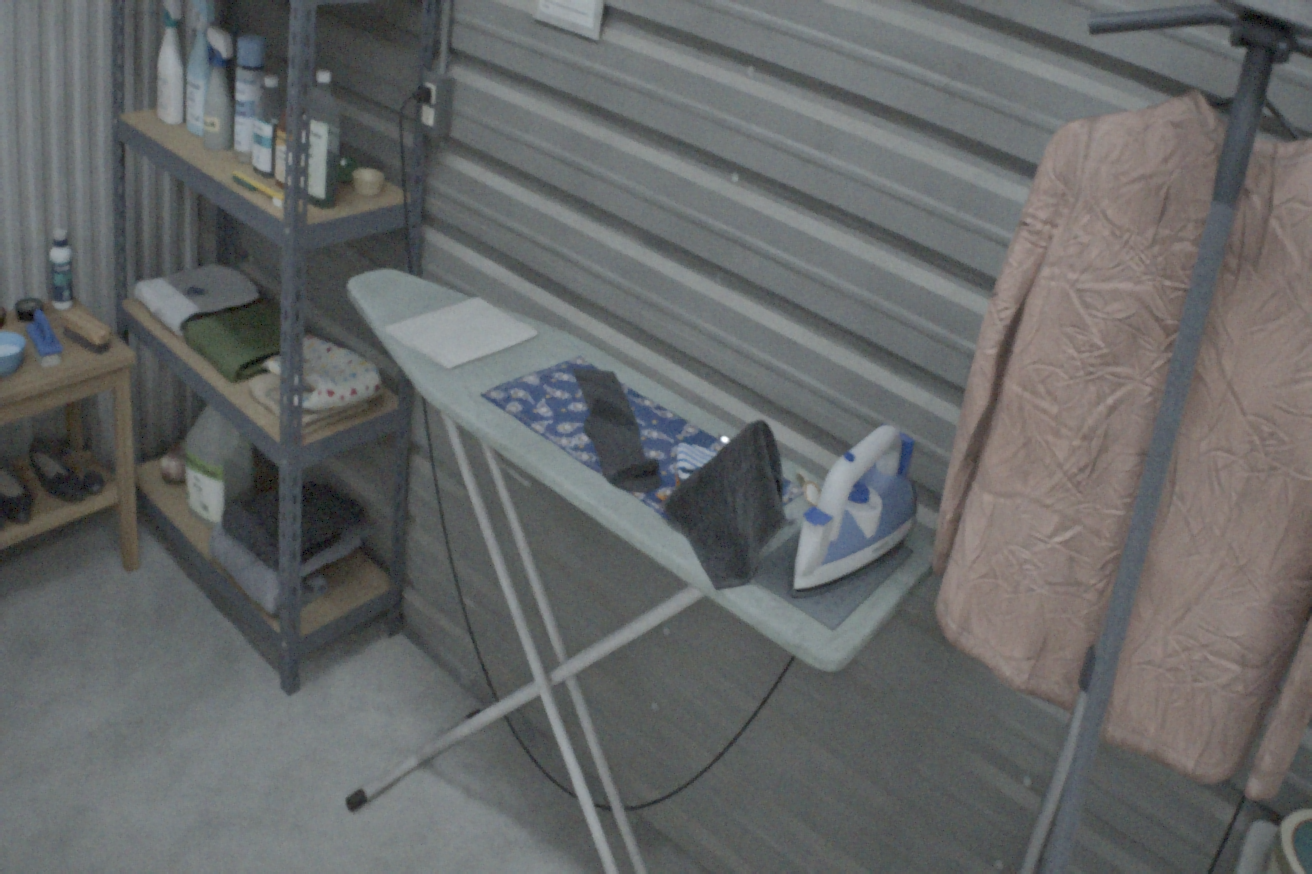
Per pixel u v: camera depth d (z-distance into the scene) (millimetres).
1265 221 1110
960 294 1688
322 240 2204
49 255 2714
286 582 2407
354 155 2549
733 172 1919
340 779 2334
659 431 1851
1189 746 1279
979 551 1381
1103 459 1278
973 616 1406
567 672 2018
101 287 2871
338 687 2566
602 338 2164
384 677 2627
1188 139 1150
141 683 2435
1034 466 1328
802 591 1520
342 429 2412
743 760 2141
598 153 2079
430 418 2551
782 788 2091
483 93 2242
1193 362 1109
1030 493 1338
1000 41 1575
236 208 2256
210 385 2467
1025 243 1287
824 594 1539
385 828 2249
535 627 2470
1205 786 1577
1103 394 1258
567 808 2394
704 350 2010
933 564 1485
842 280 1804
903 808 1941
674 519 1603
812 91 1791
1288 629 1198
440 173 2370
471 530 2531
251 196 2238
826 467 1893
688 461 1750
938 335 1711
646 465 1696
